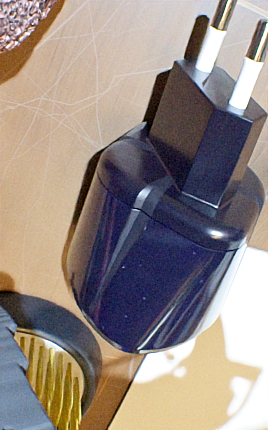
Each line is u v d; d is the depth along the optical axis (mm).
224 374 215
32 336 184
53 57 151
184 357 208
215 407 224
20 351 109
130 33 150
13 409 97
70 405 176
